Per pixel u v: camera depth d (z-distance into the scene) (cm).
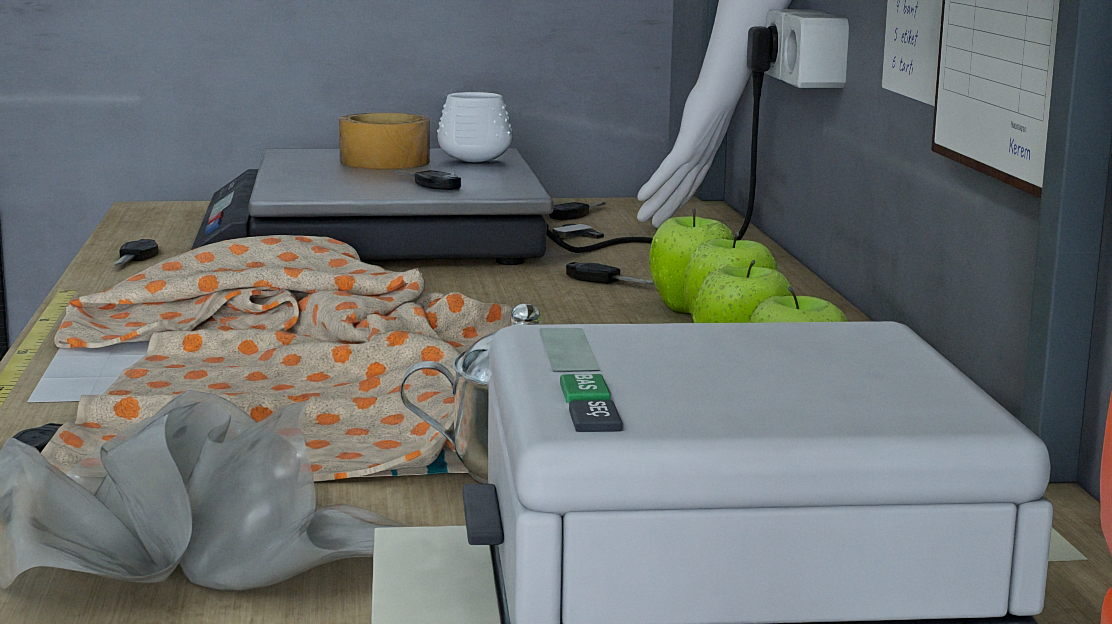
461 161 180.5
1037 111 105.9
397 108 232.0
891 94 141.7
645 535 60.5
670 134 236.9
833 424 62.7
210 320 138.2
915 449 61.1
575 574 60.6
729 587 61.4
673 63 233.9
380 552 72.5
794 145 172.3
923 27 133.4
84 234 230.7
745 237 177.9
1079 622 84.0
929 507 61.4
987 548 62.0
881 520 61.3
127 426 110.8
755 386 67.4
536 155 236.3
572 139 236.4
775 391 66.8
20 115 225.4
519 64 232.7
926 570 62.0
